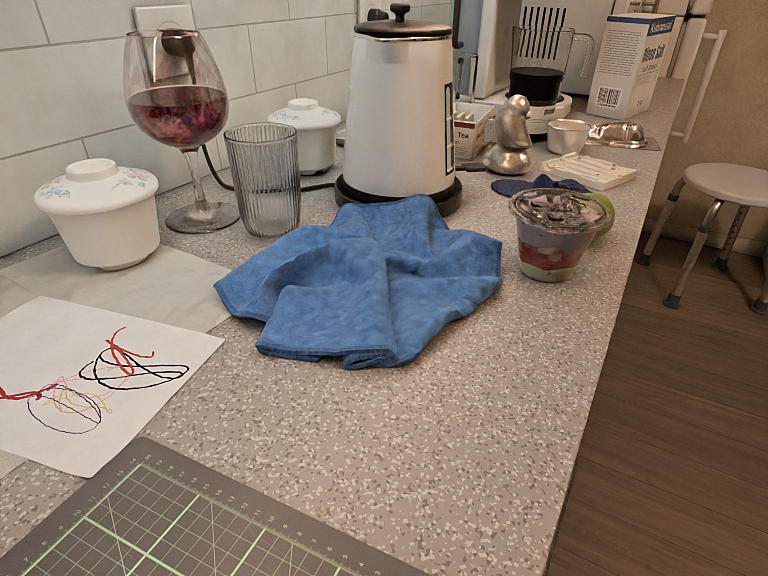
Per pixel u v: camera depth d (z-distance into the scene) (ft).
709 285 7.213
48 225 1.866
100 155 1.964
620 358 5.815
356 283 1.510
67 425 1.118
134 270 1.690
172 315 1.476
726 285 7.221
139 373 1.259
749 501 4.258
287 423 1.139
